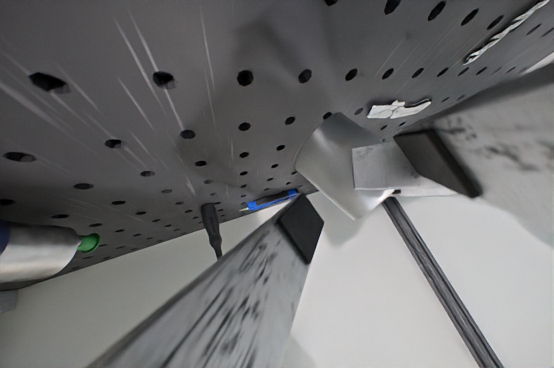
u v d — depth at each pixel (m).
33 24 0.069
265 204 0.415
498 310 0.441
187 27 0.087
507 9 0.160
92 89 0.095
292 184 0.404
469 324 0.487
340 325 0.445
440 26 0.148
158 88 0.108
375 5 0.112
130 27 0.080
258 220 0.508
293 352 0.399
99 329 0.343
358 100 0.200
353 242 0.551
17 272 0.140
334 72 0.149
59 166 0.131
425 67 0.192
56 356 0.316
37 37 0.072
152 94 0.110
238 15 0.091
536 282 0.371
